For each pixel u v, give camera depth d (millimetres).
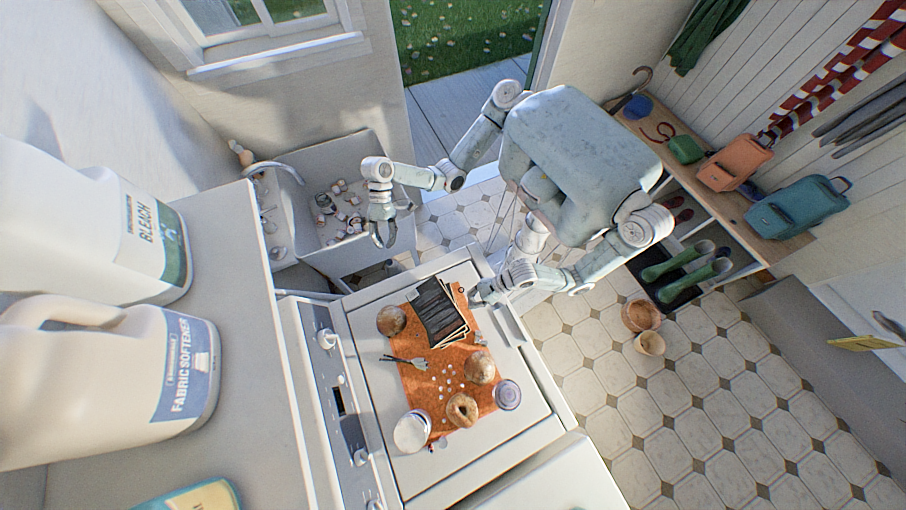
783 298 1807
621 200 719
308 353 792
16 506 323
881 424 1522
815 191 1448
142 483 352
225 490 333
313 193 1632
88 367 258
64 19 669
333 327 957
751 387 1757
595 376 1765
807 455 1609
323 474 665
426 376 911
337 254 1246
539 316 1922
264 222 1133
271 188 1293
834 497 1528
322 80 1222
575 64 1785
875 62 1243
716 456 1597
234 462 363
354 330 973
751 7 1587
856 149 1444
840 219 1587
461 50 3239
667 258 2131
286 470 360
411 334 967
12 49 525
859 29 1305
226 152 1217
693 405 1706
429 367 921
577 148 748
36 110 522
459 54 3205
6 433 219
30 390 229
